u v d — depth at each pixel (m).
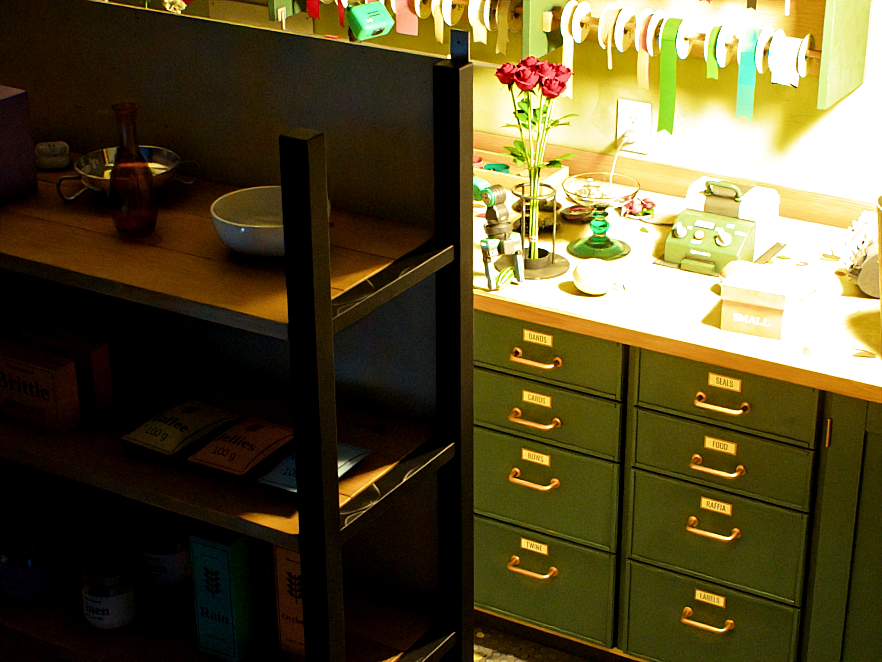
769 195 3.944
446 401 2.603
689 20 4.000
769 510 3.695
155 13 2.633
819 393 3.533
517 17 4.204
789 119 4.124
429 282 2.574
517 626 4.276
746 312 3.609
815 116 4.089
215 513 2.439
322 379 2.261
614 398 3.779
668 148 4.308
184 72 2.649
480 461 4.032
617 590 4.000
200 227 2.533
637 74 4.272
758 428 3.636
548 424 3.897
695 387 3.672
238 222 2.480
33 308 2.922
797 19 4.006
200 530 2.628
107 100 2.746
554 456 3.923
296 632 2.663
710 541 3.804
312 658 2.452
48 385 2.609
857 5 3.833
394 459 2.567
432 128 2.468
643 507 3.856
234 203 2.474
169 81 2.670
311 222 2.159
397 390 2.683
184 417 2.598
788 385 3.558
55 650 2.734
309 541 2.367
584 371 3.795
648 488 3.830
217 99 2.638
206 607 2.664
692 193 3.980
